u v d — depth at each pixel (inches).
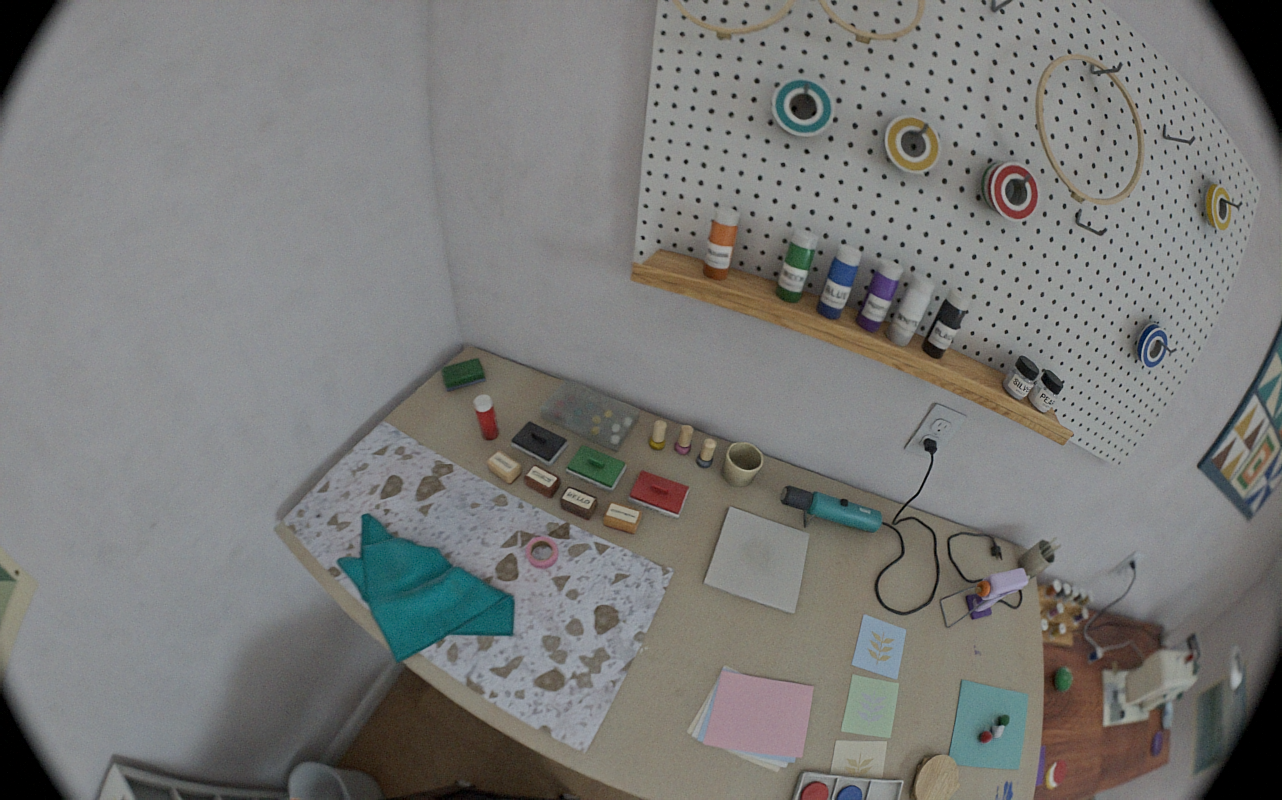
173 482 13.20
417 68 20.23
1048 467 18.93
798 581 21.73
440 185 27.38
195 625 13.93
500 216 27.13
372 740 32.30
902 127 12.19
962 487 23.73
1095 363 12.85
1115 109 5.45
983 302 15.52
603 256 25.91
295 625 24.15
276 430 20.99
